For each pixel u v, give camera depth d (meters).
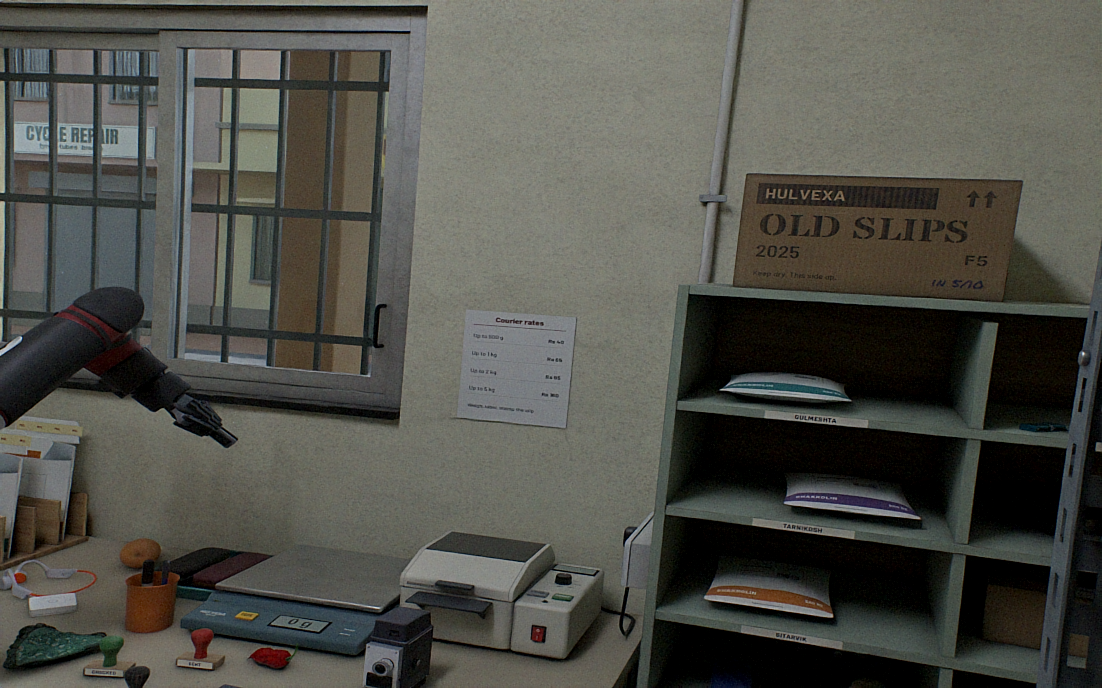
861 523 1.395
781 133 1.688
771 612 1.465
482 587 1.600
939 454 1.642
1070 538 0.596
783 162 1.691
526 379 1.848
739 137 1.707
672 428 1.409
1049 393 1.600
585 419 1.829
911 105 1.630
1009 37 1.585
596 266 1.796
